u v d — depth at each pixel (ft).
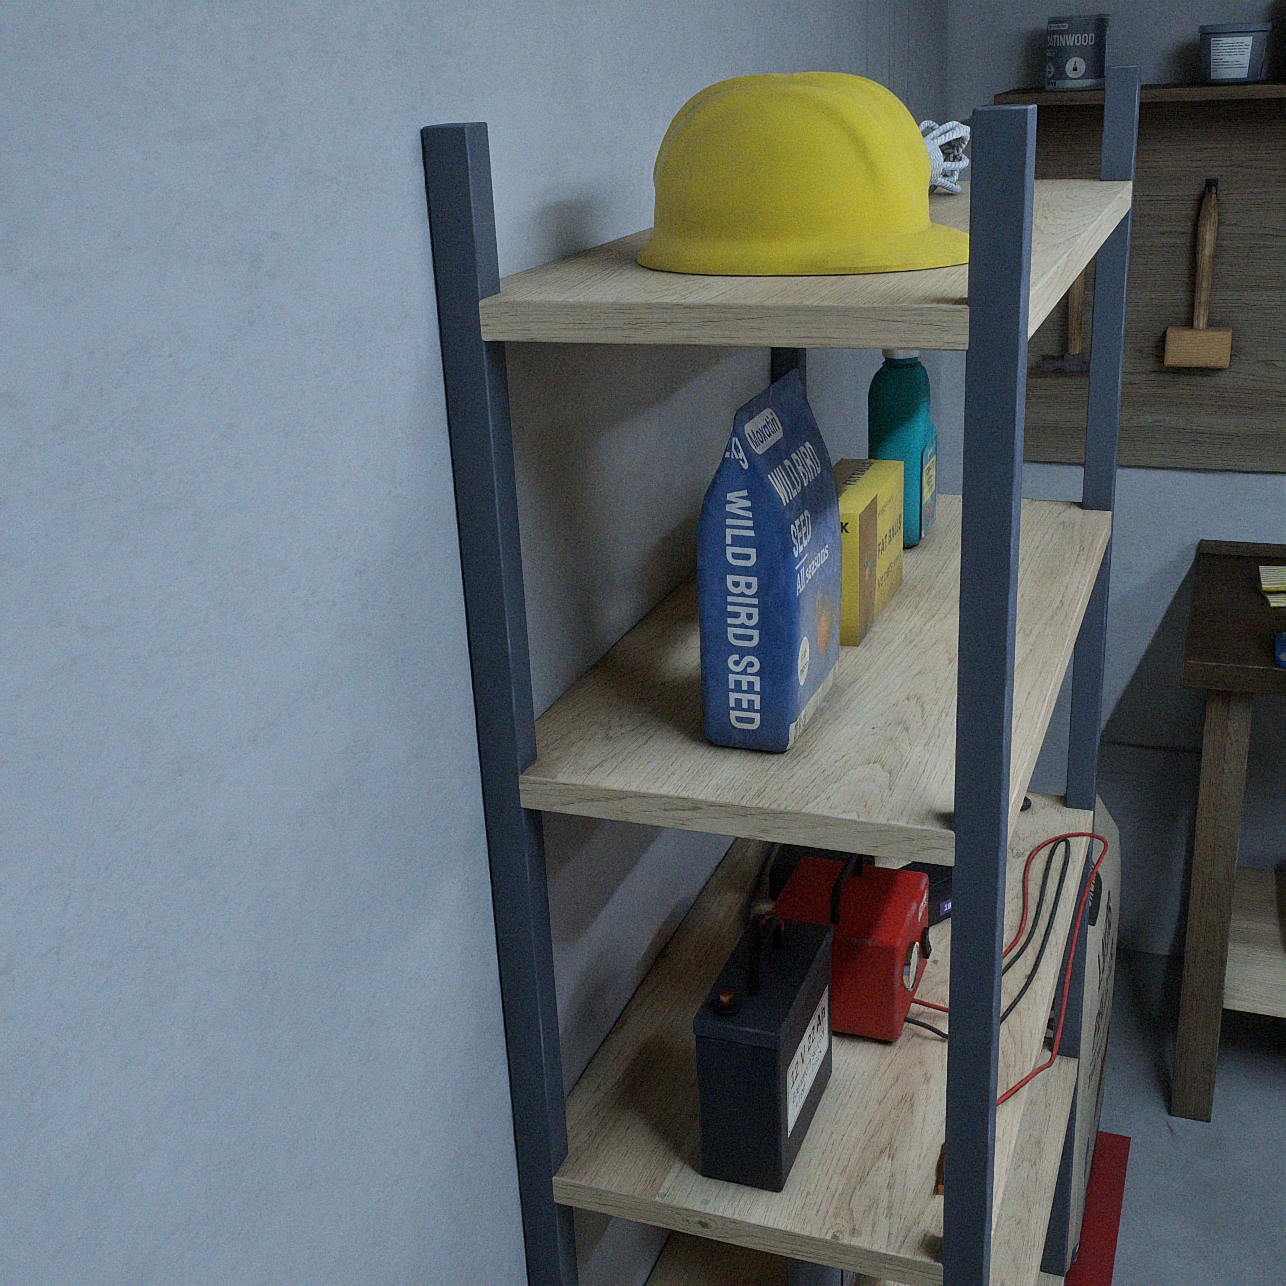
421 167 3.601
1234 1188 8.584
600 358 4.692
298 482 3.240
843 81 3.877
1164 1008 10.175
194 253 2.860
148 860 2.886
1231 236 8.969
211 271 2.911
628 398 4.933
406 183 3.544
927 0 8.589
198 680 2.980
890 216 3.838
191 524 2.919
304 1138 3.485
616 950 5.261
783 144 3.770
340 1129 3.631
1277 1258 8.086
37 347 2.510
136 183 2.696
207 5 2.834
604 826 5.057
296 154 3.133
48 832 2.630
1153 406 9.453
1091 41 8.477
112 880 2.795
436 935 4.005
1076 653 6.330
